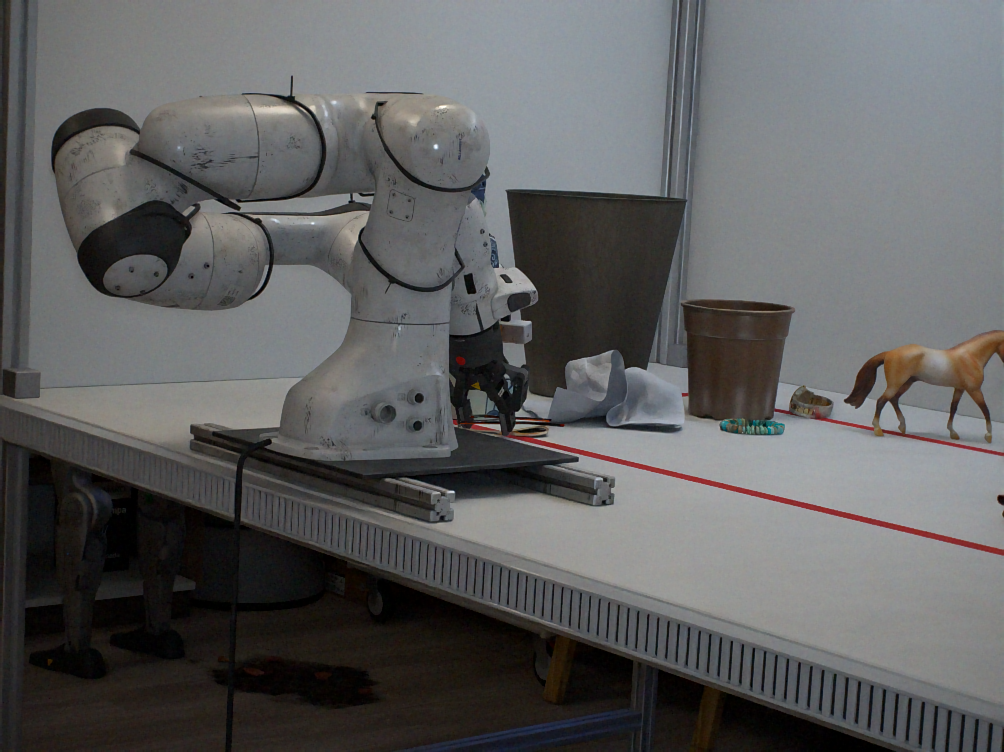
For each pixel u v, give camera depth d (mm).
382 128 2237
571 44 3401
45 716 4160
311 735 4131
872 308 3264
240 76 3018
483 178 2242
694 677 1805
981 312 3102
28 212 2793
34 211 2842
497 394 2622
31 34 2763
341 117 2270
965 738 1529
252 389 2990
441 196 2220
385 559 2083
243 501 2284
